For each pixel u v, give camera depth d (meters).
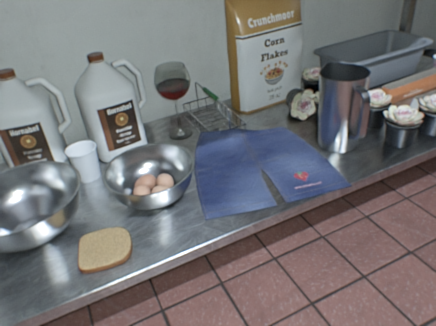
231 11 1.139
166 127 1.263
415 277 0.934
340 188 0.920
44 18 1.073
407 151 1.029
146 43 1.228
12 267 0.804
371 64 1.302
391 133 1.034
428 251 0.996
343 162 1.012
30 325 0.706
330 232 1.084
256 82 1.255
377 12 1.587
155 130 1.252
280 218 0.880
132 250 0.813
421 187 1.209
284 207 0.884
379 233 1.063
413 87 1.277
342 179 0.948
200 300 0.932
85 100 1.004
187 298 0.942
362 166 0.990
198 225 0.859
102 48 1.177
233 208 0.891
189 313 0.905
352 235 1.065
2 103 0.952
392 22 1.649
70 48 1.137
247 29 1.161
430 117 1.050
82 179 1.030
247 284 0.959
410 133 1.014
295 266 0.992
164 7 1.201
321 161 1.018
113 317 0.915
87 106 1.010
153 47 1.244
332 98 0.967
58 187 0.952
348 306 0.884
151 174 1.008
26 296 0.738
